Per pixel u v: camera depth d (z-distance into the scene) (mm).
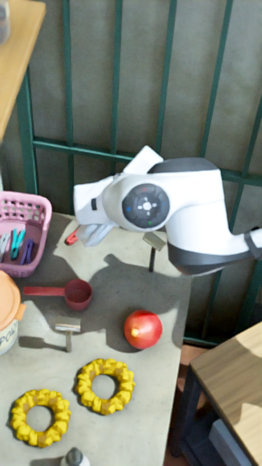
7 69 1168
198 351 2418
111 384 1536
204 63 1563
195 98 1645
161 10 1477
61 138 1821
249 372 1778
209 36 1507
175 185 1256
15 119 1796
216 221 1294
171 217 1301
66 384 1532
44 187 1984
